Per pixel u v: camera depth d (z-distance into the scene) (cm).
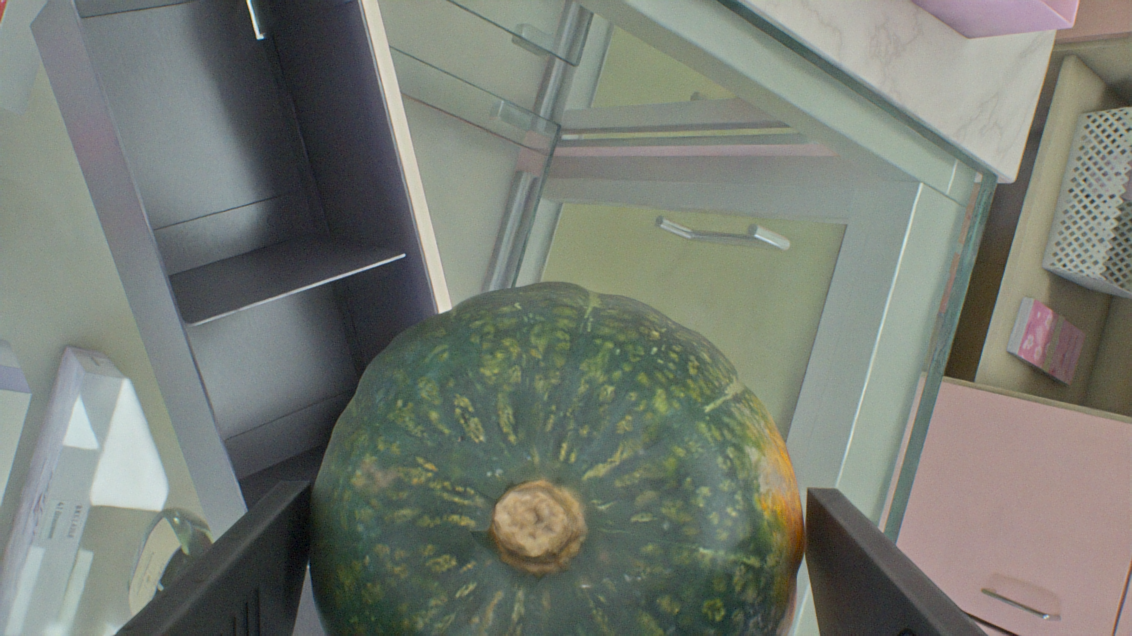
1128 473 126.7
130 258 21.2
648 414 11.5
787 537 11.9
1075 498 131.3
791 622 12.5
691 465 11.3
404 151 20.7
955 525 144.2
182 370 20.4
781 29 37.2
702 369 12.3
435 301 21.7
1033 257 153.3
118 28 23.1
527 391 11.6
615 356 11.9
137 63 23.5
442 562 11.2
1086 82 154.8
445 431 11.7
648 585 10.9
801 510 12.7
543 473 11.4
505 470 11.5
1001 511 139.1
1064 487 132.8
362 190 23.0
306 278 20.9
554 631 10.9
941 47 43.1
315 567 12.3
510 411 11.6
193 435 22.5
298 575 12.8
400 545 11.2
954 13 41.5
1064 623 128.5
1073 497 131.6
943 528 145.6
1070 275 154.5
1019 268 151.2
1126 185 156.4
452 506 11.4
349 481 11.7
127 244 20.9
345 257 22.3
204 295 21.3
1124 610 123.1
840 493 13.1
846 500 12.8
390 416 11.9
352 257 22.2
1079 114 155.1
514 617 11.0
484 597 11.1
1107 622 124.4
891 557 10.6
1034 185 151.5
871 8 39.8
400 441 11.7
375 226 23.1
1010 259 151.7
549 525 10.2
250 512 11.9
